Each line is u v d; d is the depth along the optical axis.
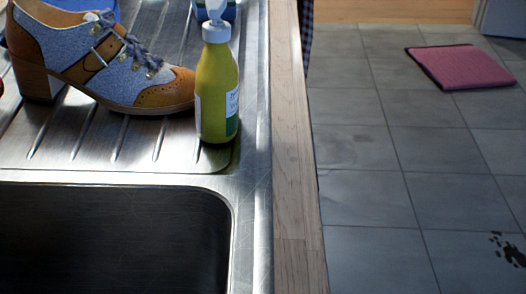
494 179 2.209
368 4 3.540
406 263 1.856
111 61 0.762
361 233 1.957
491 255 1.897
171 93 0.774
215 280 0.700
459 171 2.242
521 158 2.318
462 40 3.157
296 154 0.717
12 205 0.674
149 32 0.995
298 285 0.551
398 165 2.263
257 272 0.558
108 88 0.774
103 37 0.752
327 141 2.382
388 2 3.567
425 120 2.523
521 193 2.148
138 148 0.727
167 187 0.661
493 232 1.981
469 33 3.227
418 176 2.211
